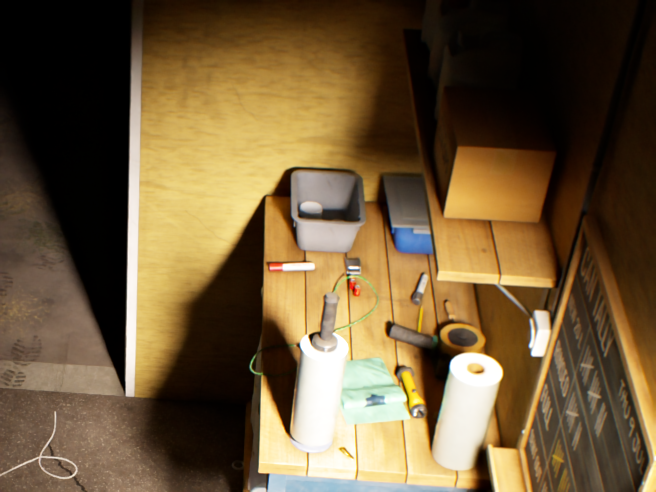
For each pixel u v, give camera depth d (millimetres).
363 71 3564
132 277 4108
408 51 3336
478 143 2668
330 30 3495
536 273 2629
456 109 2771
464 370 2857
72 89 6005
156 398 4431
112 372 4532
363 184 3799
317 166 3776
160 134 3761
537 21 2977
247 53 3565
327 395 2918
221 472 4172
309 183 3738
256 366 3913
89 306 4805
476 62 2855
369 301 3460
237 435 4298
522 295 2964
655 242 2073
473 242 2708
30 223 5201
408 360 3282
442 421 2943
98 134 5707
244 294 4107
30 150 5609
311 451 3034
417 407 3098
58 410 4388
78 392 4455
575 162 2582
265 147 3753
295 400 2980
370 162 3749
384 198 3823
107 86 6026
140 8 3511
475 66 2860
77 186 5400
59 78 6083
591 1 2530
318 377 2885
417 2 3416
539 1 2968
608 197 2345
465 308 3440
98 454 4233
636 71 2221
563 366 2525
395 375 3239
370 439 3070
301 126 3696
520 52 2869
